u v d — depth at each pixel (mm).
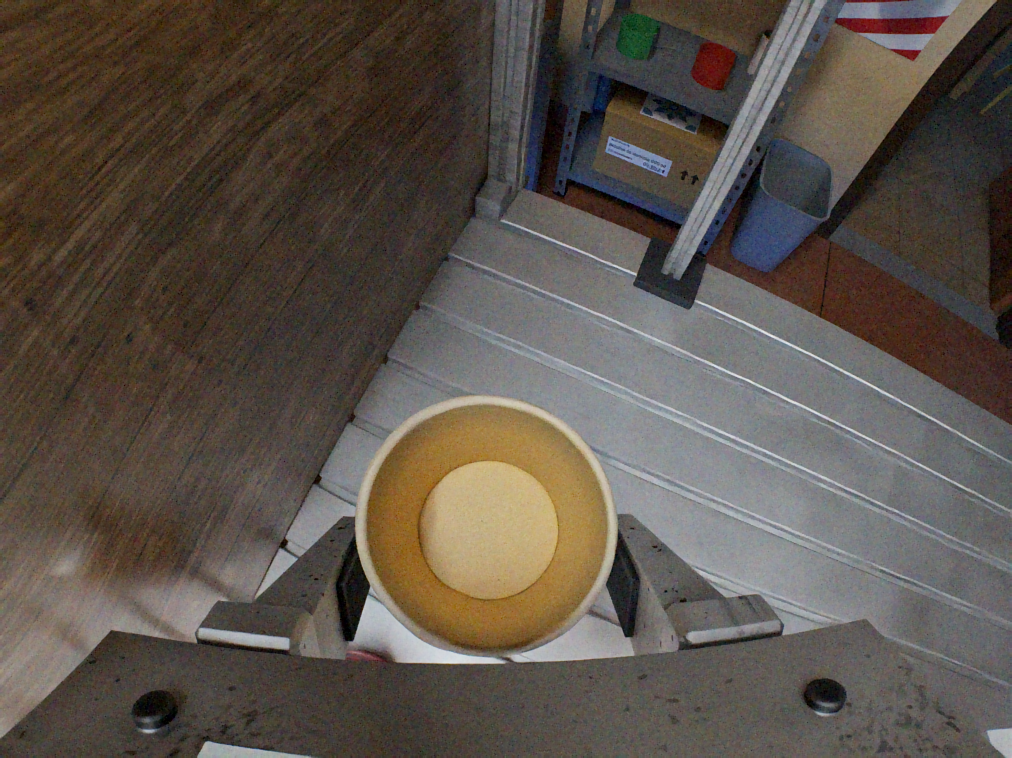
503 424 150
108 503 201
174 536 263
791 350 530
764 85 317
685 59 1254
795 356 519
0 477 142
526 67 407
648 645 108
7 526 150
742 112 340
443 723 64
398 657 391
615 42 1256
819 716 61
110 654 67
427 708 66
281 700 65
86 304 157
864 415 500
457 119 406
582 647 404
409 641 397
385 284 421
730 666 73
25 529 157
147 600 251
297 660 73
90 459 183
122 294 173
